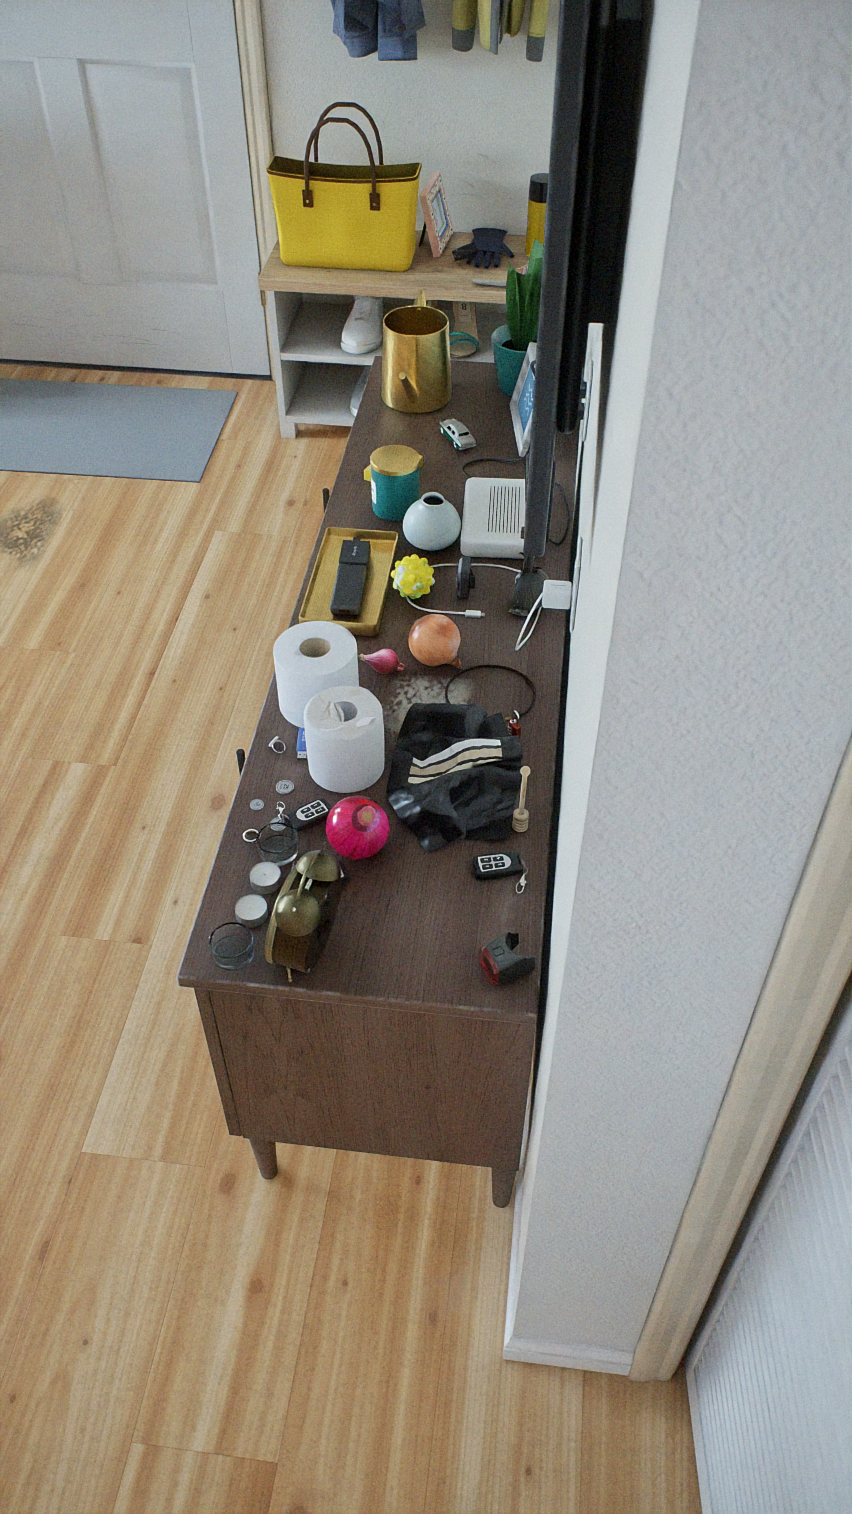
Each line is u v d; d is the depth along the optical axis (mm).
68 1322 1671
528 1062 1469
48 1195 1797
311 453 3207
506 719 1697
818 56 507
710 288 581
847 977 954
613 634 739
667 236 568
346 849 1490
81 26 2881
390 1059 1504
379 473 1983
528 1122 1773
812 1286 1092
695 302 587
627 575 706
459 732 1650
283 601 2773
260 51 2857
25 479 3124
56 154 3103
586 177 1119
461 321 3137
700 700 768
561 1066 1101
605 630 810
